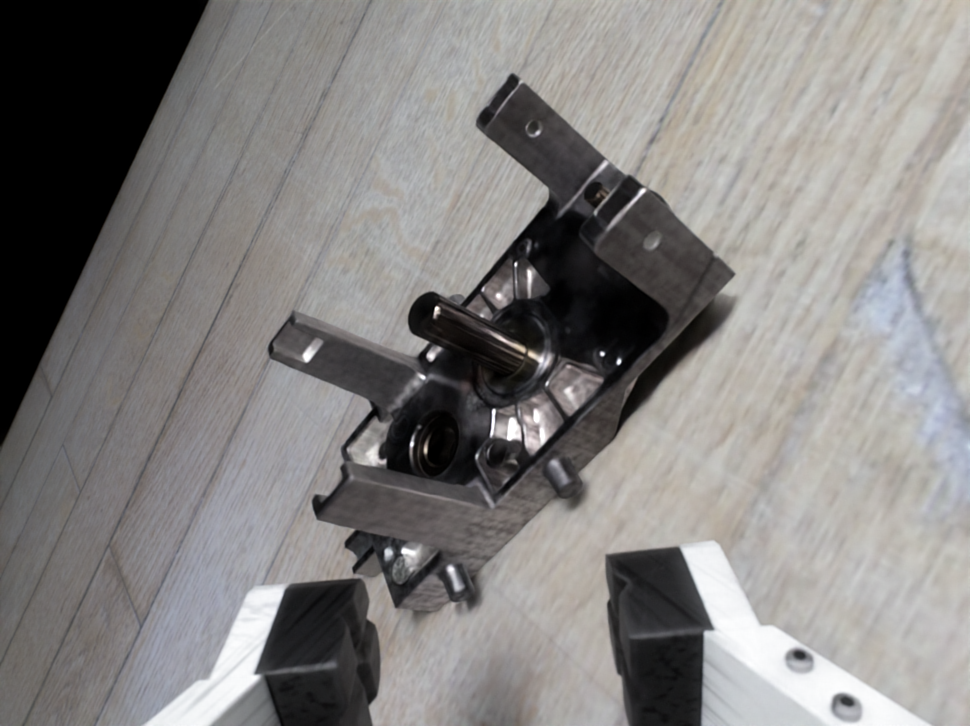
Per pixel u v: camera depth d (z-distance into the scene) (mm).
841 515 115
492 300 170
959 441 107
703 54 165
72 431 403
